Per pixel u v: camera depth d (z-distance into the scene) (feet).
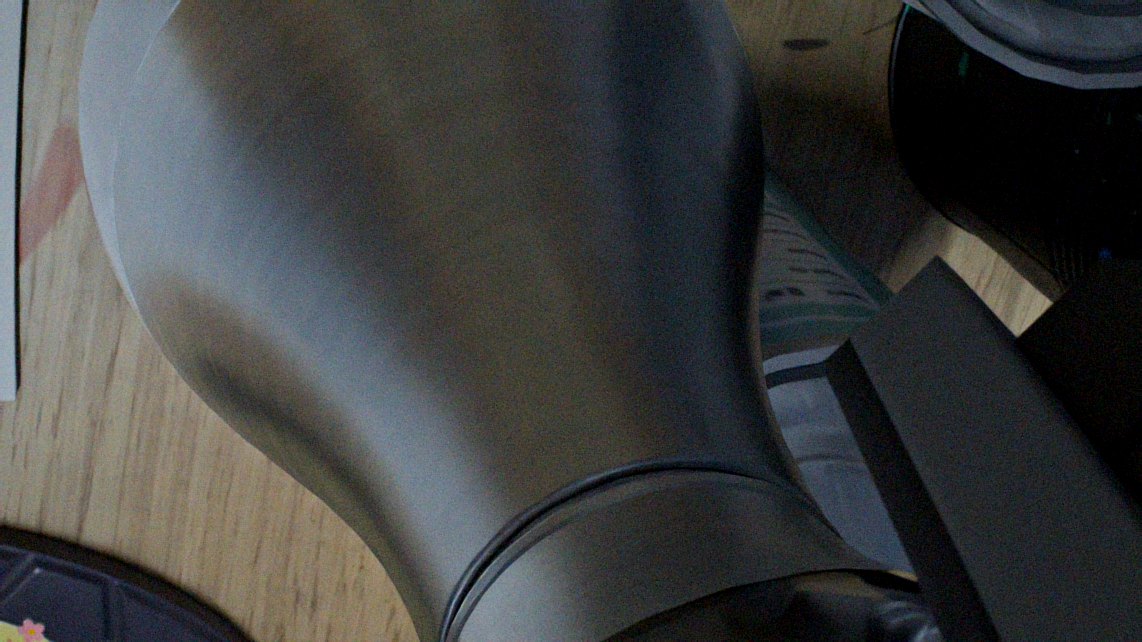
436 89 0.425
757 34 1.051
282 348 0.420
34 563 1.074
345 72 0.441
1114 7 0.685
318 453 0.408
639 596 0.243
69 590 1.088
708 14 0.538
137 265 0.531
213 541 1.137
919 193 1.148
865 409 0.170
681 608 0.225
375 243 0.396
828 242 0.897
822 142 1.105
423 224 0.390
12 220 0.961
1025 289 1.220
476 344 0.353
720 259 0.413
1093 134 0.828
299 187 0.427
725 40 0.543
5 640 1.090
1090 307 0.168
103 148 0.554
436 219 0.390
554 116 0.418
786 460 0.331
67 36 0.927
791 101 1.083
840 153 1.114
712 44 0.521
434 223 0.389
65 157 0.963
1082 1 0.683
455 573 0.309
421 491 0.337
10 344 1.002
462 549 0.310
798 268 0.822
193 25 0.500
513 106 0.418
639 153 0.420
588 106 0.427
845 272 0.842
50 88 0.940
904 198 1.147
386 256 0.390
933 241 1.173
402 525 0.343
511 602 0.280
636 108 0.438
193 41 0.496
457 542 0.313
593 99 0.430
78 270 1.006
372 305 0.385
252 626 1.184
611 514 0.287
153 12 0.528
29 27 0.917
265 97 0.455
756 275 0.467
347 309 0.392
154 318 0.538
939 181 1.067
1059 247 0.887
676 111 0.455
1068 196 0.858
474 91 0.423
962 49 0.981
